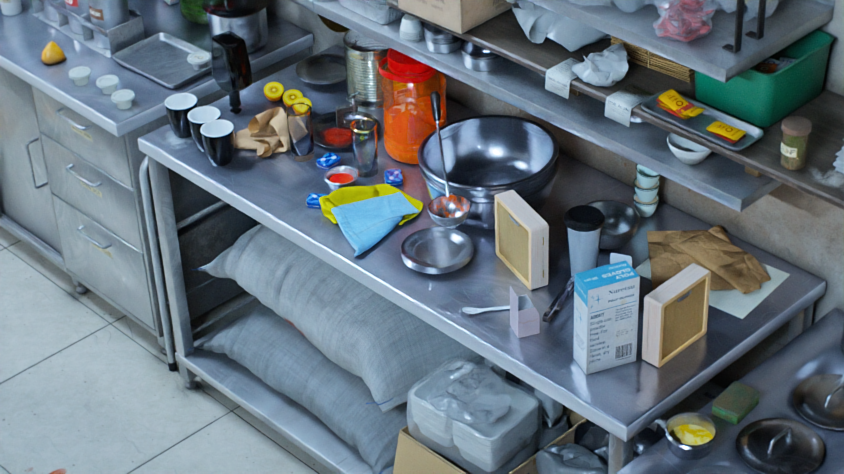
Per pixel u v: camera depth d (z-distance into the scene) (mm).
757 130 3517
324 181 4335
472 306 3879
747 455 3512
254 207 4253
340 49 4911
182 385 5026
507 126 4267
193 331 5036
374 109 4623
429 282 3961
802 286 3894
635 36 3508
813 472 3472
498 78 3935
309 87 4735
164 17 5120
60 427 4888
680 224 4118
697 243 4008
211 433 4844
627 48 3854
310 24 5002
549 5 3659
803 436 3548
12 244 5669
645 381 3637
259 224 5174
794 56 3682
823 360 3767
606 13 3577
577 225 3835
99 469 4734
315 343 4536
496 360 3759
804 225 3897
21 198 5437
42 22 5124
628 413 3554
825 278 3919
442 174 4244
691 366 3673
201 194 4881
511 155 4284
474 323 3826
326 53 4821
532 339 3771
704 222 4122
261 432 4843
